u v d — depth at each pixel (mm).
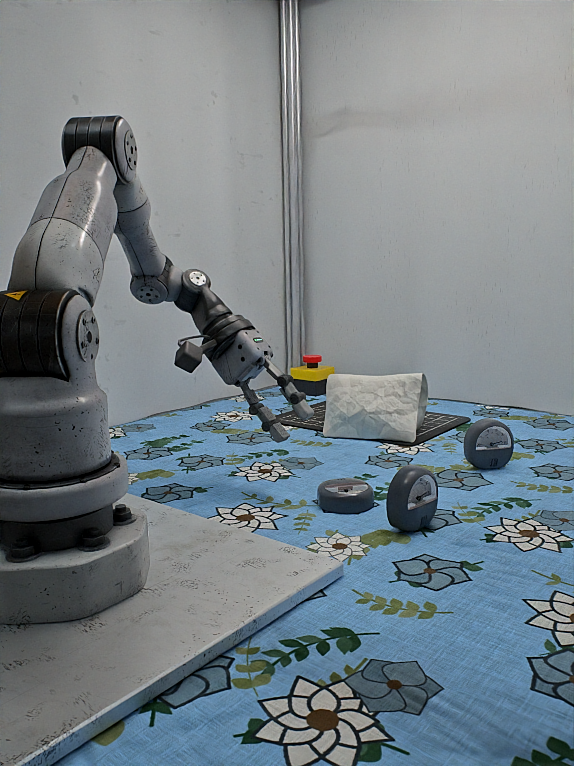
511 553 638
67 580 499
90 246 556
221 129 1318
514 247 1209
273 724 409
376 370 1440
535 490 807
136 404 1214
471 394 1305
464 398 1318
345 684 446
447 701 427
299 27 1412
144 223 731
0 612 501
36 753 370
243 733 402
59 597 500
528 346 1224
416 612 535
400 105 1309
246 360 797
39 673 441
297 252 1479
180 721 414
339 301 1463
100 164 622
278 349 1528
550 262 1172
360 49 1339
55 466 510
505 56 1167
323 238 1466
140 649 466
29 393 505
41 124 1034
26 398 504
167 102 1209
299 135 1446
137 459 973
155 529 676
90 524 535
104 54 1098
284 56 1414
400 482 675
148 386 1245
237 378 811
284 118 1437
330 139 1416
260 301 1471
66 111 1061
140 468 929
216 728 407
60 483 509
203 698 435
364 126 1361
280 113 1450
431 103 1261
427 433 1069
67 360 507
